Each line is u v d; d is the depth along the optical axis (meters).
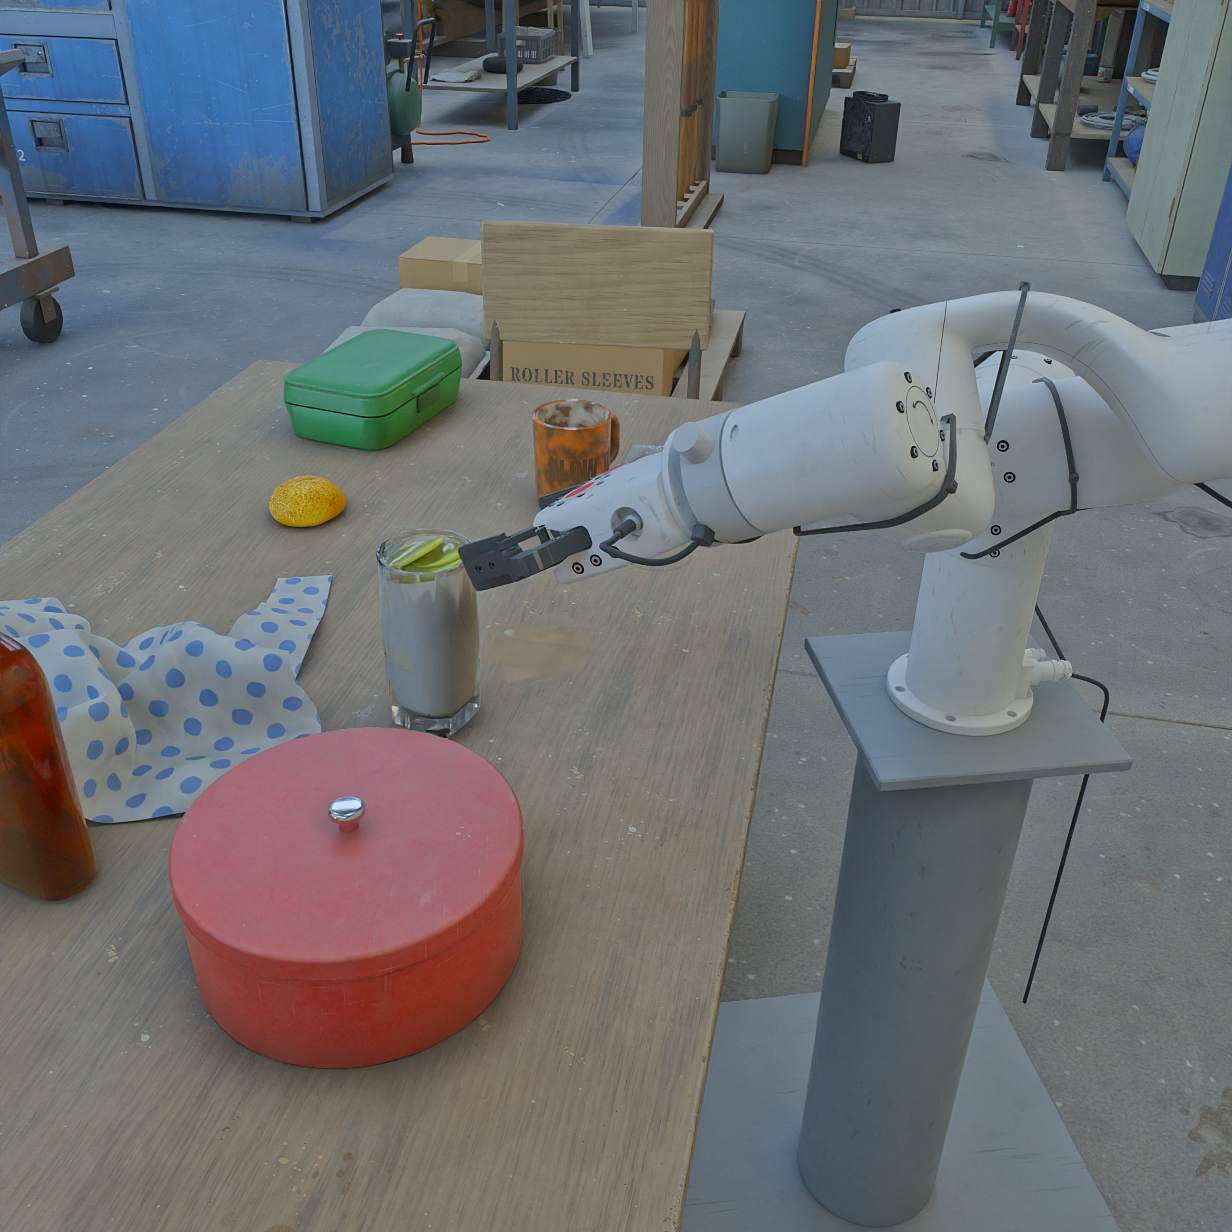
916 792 1.059
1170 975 1.704
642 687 0.987
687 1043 0.686
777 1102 1.502
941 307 0.700
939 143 7.128
